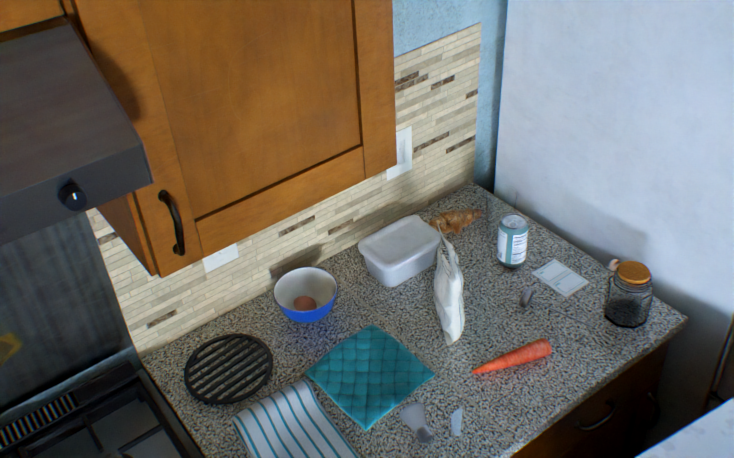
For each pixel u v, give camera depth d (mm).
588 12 1532
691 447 1308
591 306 1648
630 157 1596
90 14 874
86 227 1384
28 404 1505
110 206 1167
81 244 1395
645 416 1811
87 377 1559
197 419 1478
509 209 1925
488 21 1770
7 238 801
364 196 1793
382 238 1746
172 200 1064
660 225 1608
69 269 1405
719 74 1361
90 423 1510
